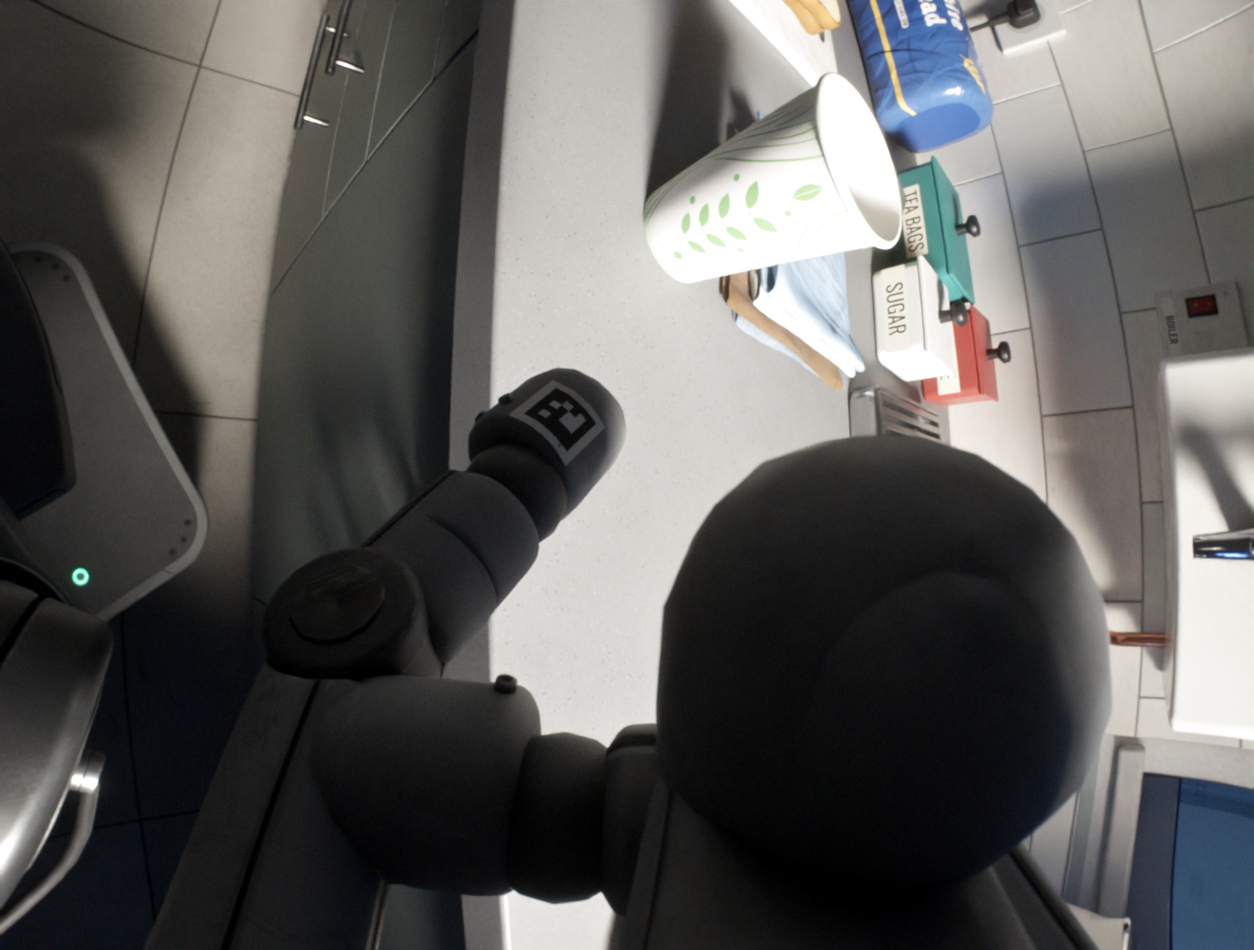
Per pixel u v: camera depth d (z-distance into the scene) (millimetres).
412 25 462
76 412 550
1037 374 581
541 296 238
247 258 909
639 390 277
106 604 564
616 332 268
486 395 223
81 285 551
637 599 267
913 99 527
